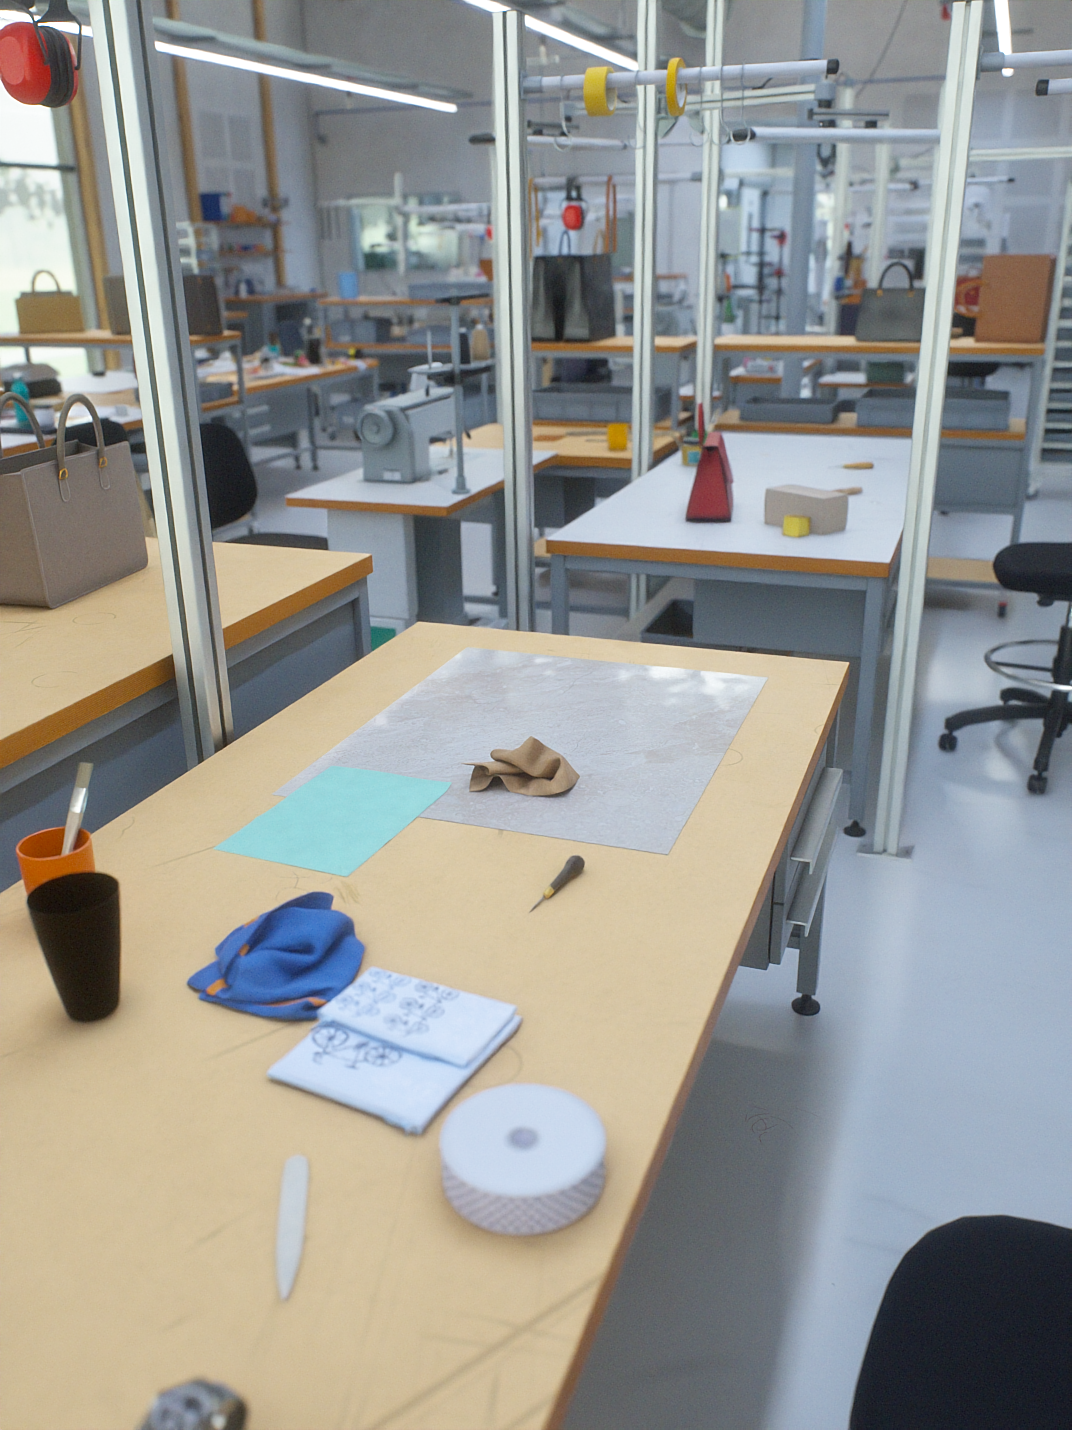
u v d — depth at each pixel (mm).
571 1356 894
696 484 3438
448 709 2124
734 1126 2245
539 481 4809
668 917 1466
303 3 16090
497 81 2863
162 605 2258
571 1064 1209
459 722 2066
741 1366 1769
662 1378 1752
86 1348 907
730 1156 2172
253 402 7045
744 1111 2282
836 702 2170
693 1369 1765
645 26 3829
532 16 10188
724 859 1600
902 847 3233
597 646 2440
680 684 2223
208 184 14699
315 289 15896
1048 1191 2080
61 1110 1157
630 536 3329
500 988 1333
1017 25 13478
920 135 3649
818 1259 1950
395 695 2197
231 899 1524
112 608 2245
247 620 2185
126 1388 875
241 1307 939
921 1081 2354
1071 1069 2381
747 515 3553
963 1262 1307
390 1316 929
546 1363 888
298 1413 854
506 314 3048
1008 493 5002
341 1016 1258
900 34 13888
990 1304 1258
